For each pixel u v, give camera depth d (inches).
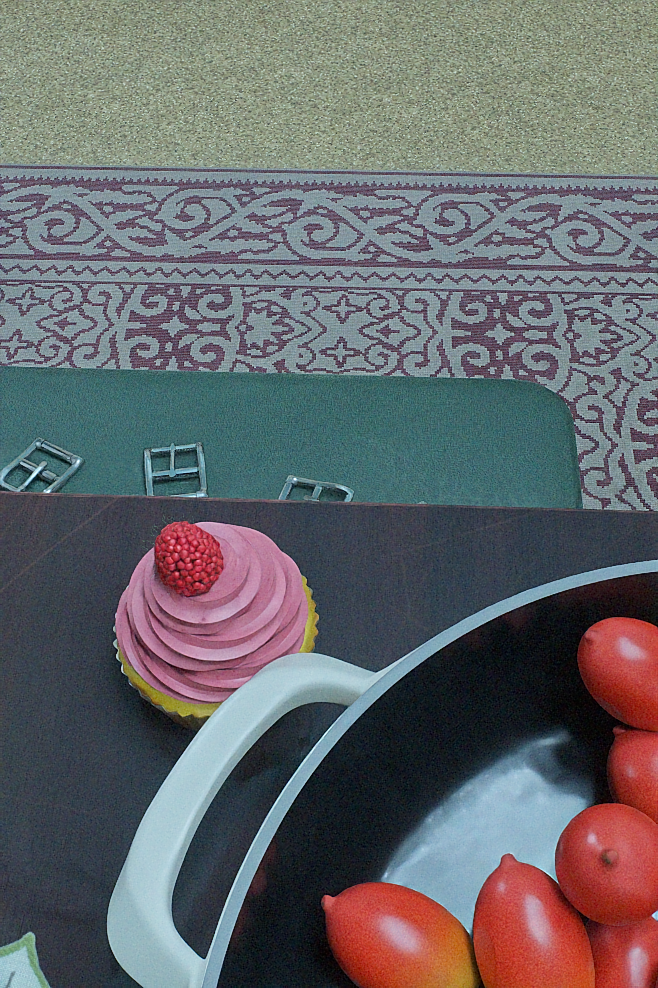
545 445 26.13
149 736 14.47
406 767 13.27
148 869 11.27
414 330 50.83
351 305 51.83
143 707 14.71
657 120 59.94
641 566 13.08
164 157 58.83
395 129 59.88
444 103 61.15
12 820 13.85
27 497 16.75
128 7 67.29
